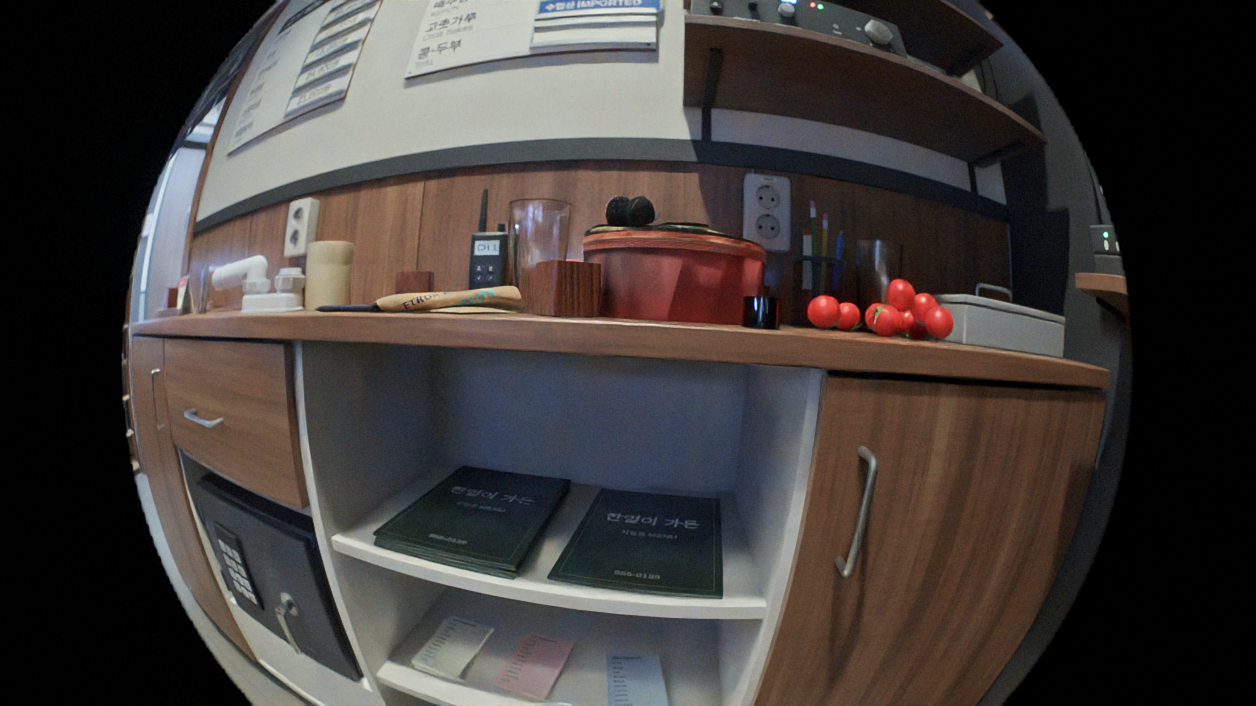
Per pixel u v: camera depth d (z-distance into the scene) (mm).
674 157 699
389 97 734
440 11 688
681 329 370
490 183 738
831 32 431
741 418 737
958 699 397
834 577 387
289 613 509
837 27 428
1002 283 666
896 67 415
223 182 799
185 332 436
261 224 795
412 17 706
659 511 664
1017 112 488
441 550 470
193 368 444
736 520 646
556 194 731
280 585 501
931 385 358
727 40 458
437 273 765
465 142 733
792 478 409
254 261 527
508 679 569
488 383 769
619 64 693
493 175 736
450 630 658
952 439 361
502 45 691
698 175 707
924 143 633
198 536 514
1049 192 467
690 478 756
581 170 723
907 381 361
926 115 522
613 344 376
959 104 439
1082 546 312
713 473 752
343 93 727
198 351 438
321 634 504
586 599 445
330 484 485
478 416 777
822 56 450
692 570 499
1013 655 391
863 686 402
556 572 481
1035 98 382
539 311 440
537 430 770
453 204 748
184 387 453
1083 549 303
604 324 375
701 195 711
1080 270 411
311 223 760
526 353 756
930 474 367
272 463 437
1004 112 385
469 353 766
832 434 372
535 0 673
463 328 387
